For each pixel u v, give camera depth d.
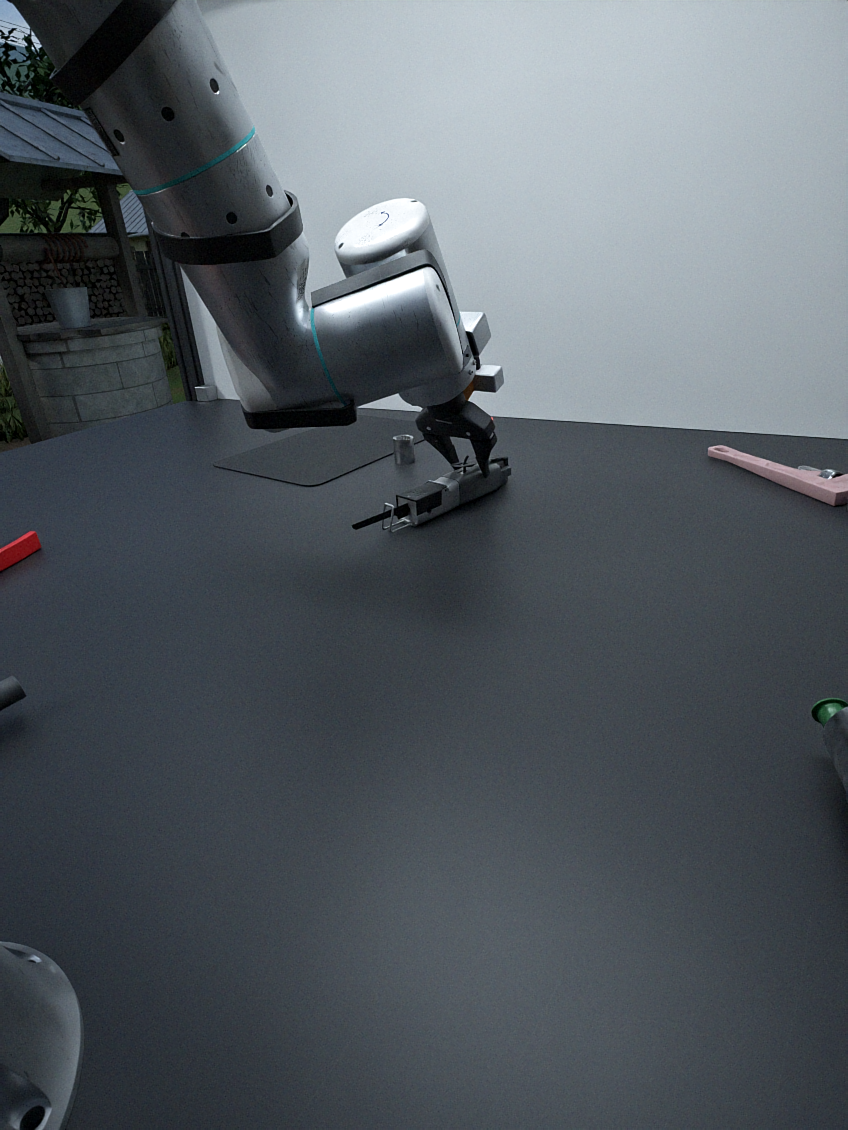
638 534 0.732
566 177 1.044
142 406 4.956
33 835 0.387
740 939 0.306
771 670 0.492
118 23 0.372
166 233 0.474
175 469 1.075
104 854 0.371
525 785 0.401
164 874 0.357
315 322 0.554
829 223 0.912
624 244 1.045
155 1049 0.277
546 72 0.995
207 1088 0.263
